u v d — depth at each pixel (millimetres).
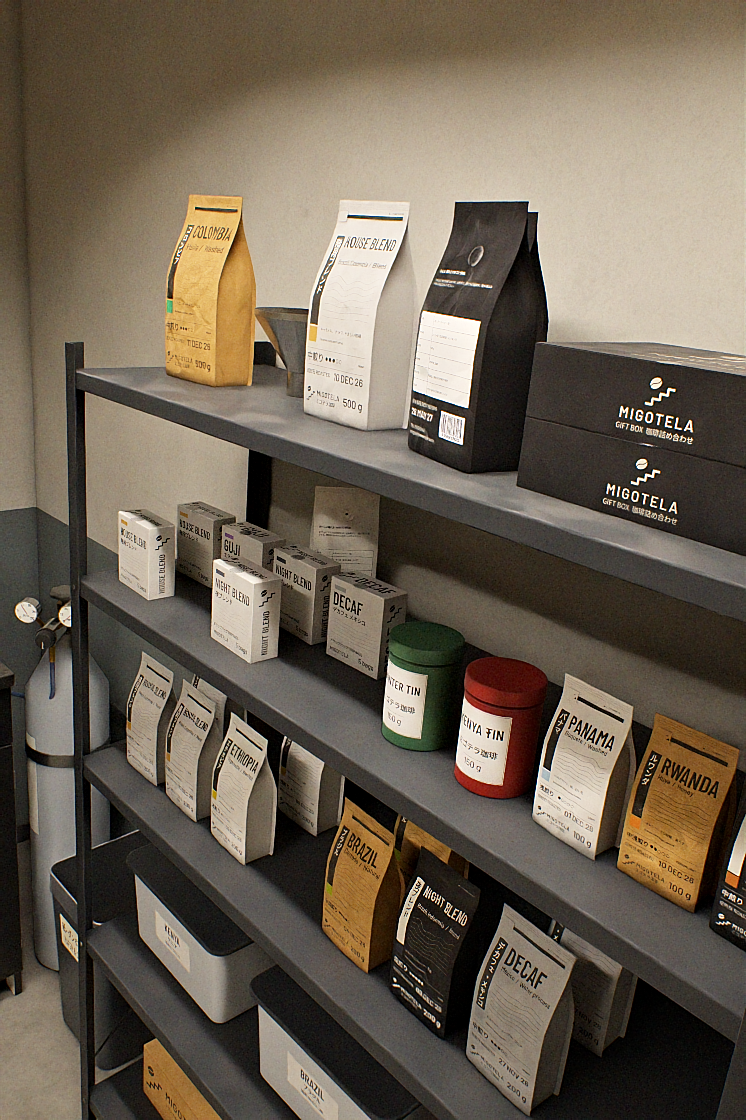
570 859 908
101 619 2346
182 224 1803
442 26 1266
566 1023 1020
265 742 1346
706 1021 757
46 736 2121
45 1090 2018
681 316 1078
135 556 1468
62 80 2061
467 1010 1134
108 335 2089
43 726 2115
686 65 1027
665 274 1084
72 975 2086
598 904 847
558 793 930
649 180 1080
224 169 1676
